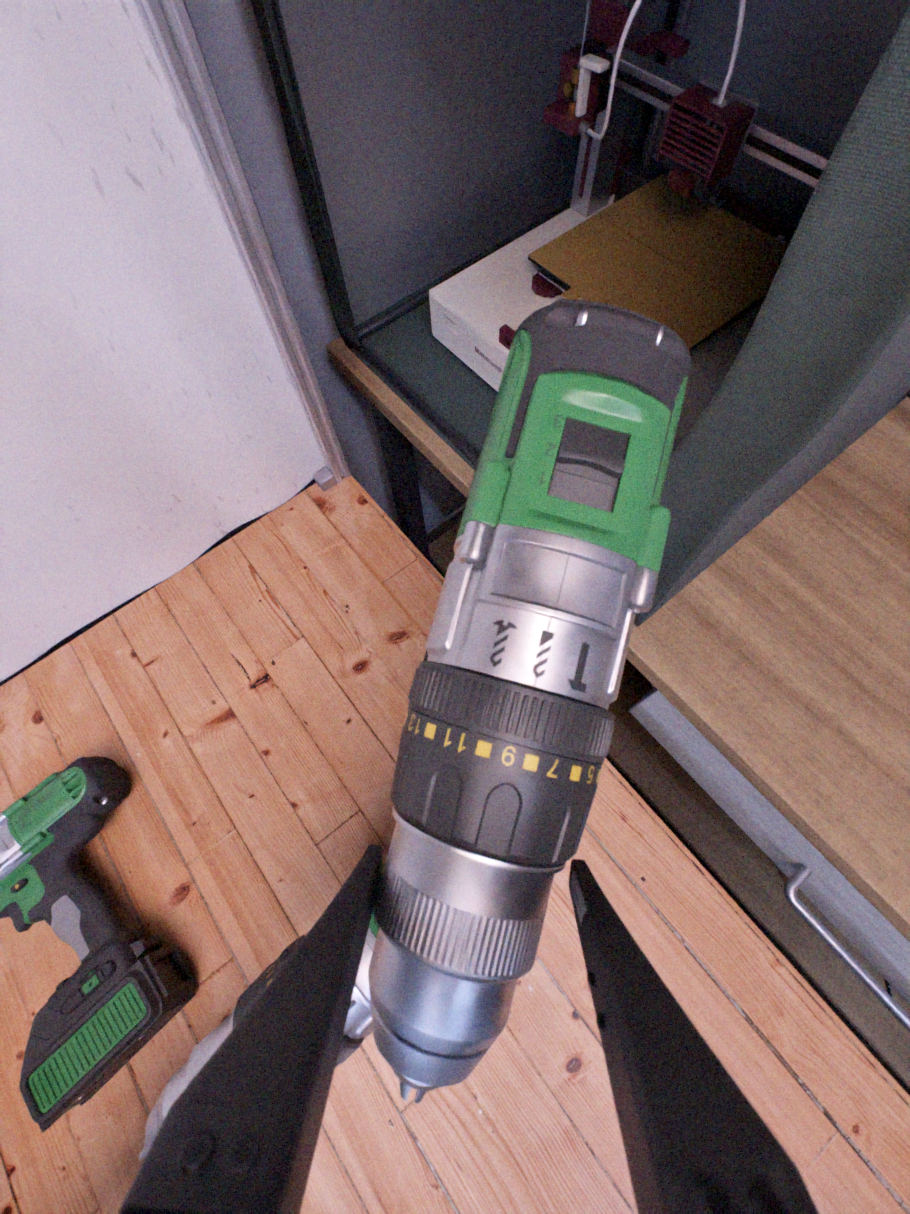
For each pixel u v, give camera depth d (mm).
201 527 563
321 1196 374
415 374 650
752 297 521
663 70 472
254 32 457
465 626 131
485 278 608
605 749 130
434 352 663
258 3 386
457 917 117
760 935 424
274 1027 92
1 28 245
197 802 484
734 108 422
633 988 103
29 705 528
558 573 121
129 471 458
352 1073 400
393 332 681
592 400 129
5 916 421
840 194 185
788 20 551
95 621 844
